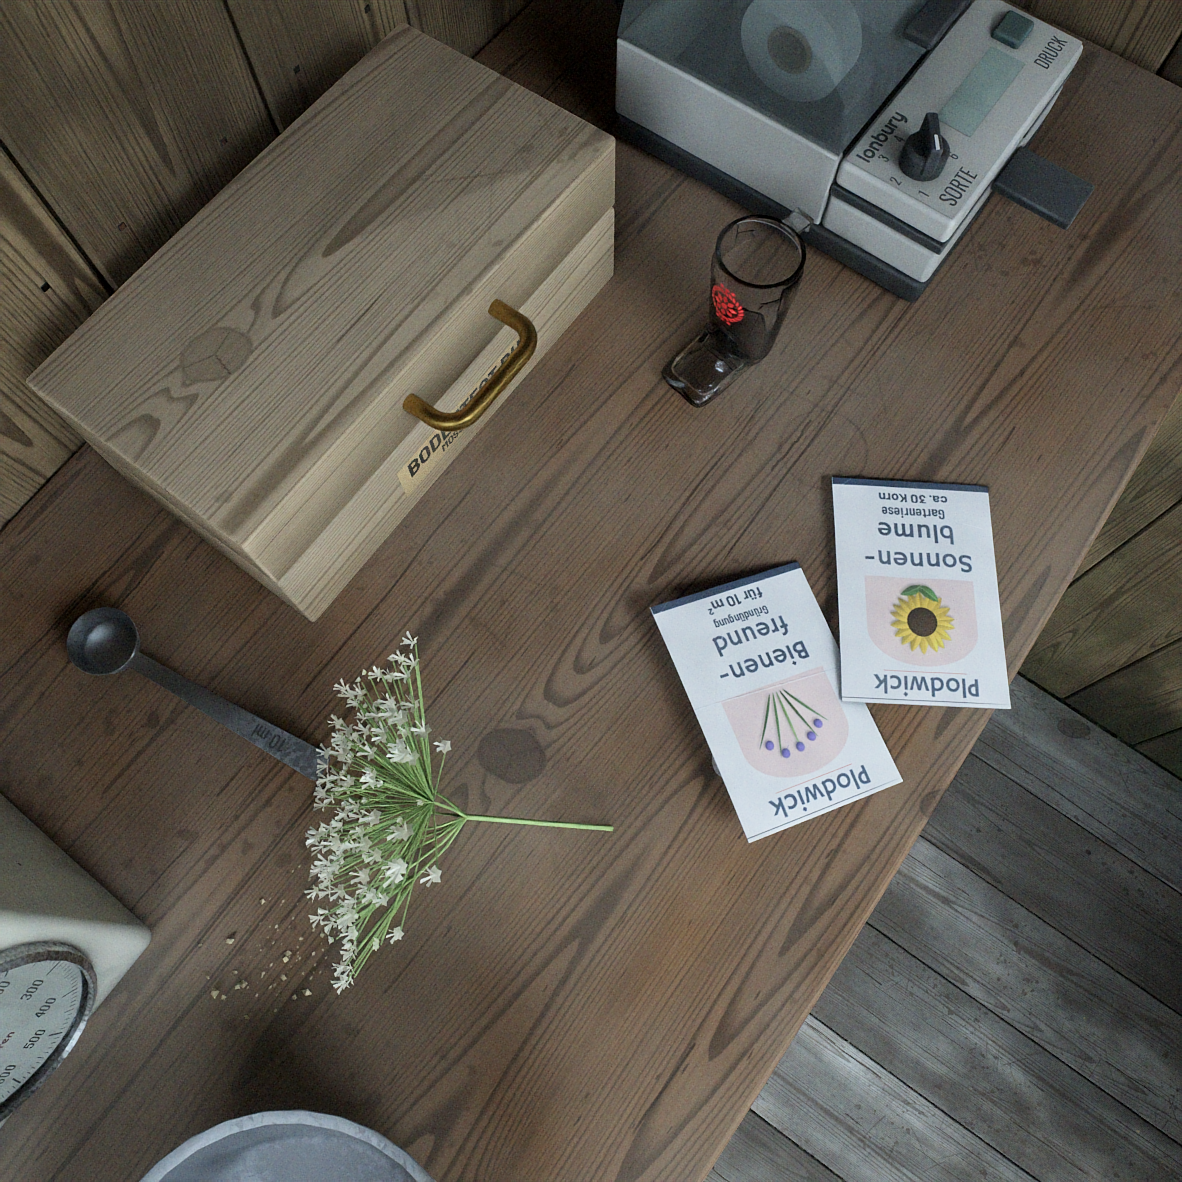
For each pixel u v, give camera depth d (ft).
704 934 1.392
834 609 1.552
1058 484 1.619
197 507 1.262
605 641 1.539
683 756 1.478
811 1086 3.959
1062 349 1.706
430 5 1.773
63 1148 1.306
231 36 1.447
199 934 1.400
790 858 1.426
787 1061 3.992
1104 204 1.812
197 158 1.531
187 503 1.265
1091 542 1.588
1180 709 3.894
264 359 1.335
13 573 1.590
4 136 1.240
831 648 1.520
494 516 1.613
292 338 1.346
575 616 1.553
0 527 1.629
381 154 1.452
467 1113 1.318
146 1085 1.333
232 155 1.589
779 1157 3.873
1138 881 4.205
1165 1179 3.813
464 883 1.420
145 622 1.559
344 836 1.310
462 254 1.389
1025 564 1.573
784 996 1.363
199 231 1.410
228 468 1.280
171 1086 1.332
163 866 1.432
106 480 1.645
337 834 1.445
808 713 1.468
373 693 1.516
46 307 1.453
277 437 1.295
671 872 1.422
